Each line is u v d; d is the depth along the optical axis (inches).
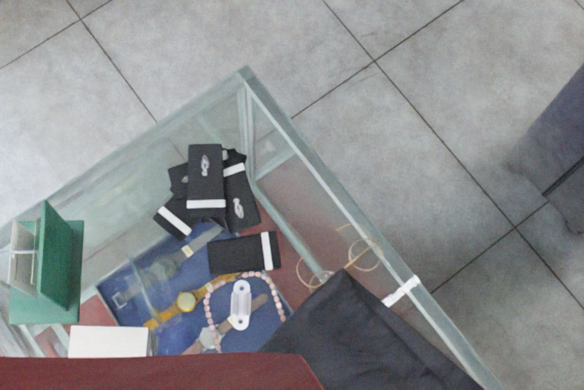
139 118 93.32
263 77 95.30
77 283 48.83
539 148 82.03
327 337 47.53
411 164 92.29
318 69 95.78
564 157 79.20
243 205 49.09
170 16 97.56
